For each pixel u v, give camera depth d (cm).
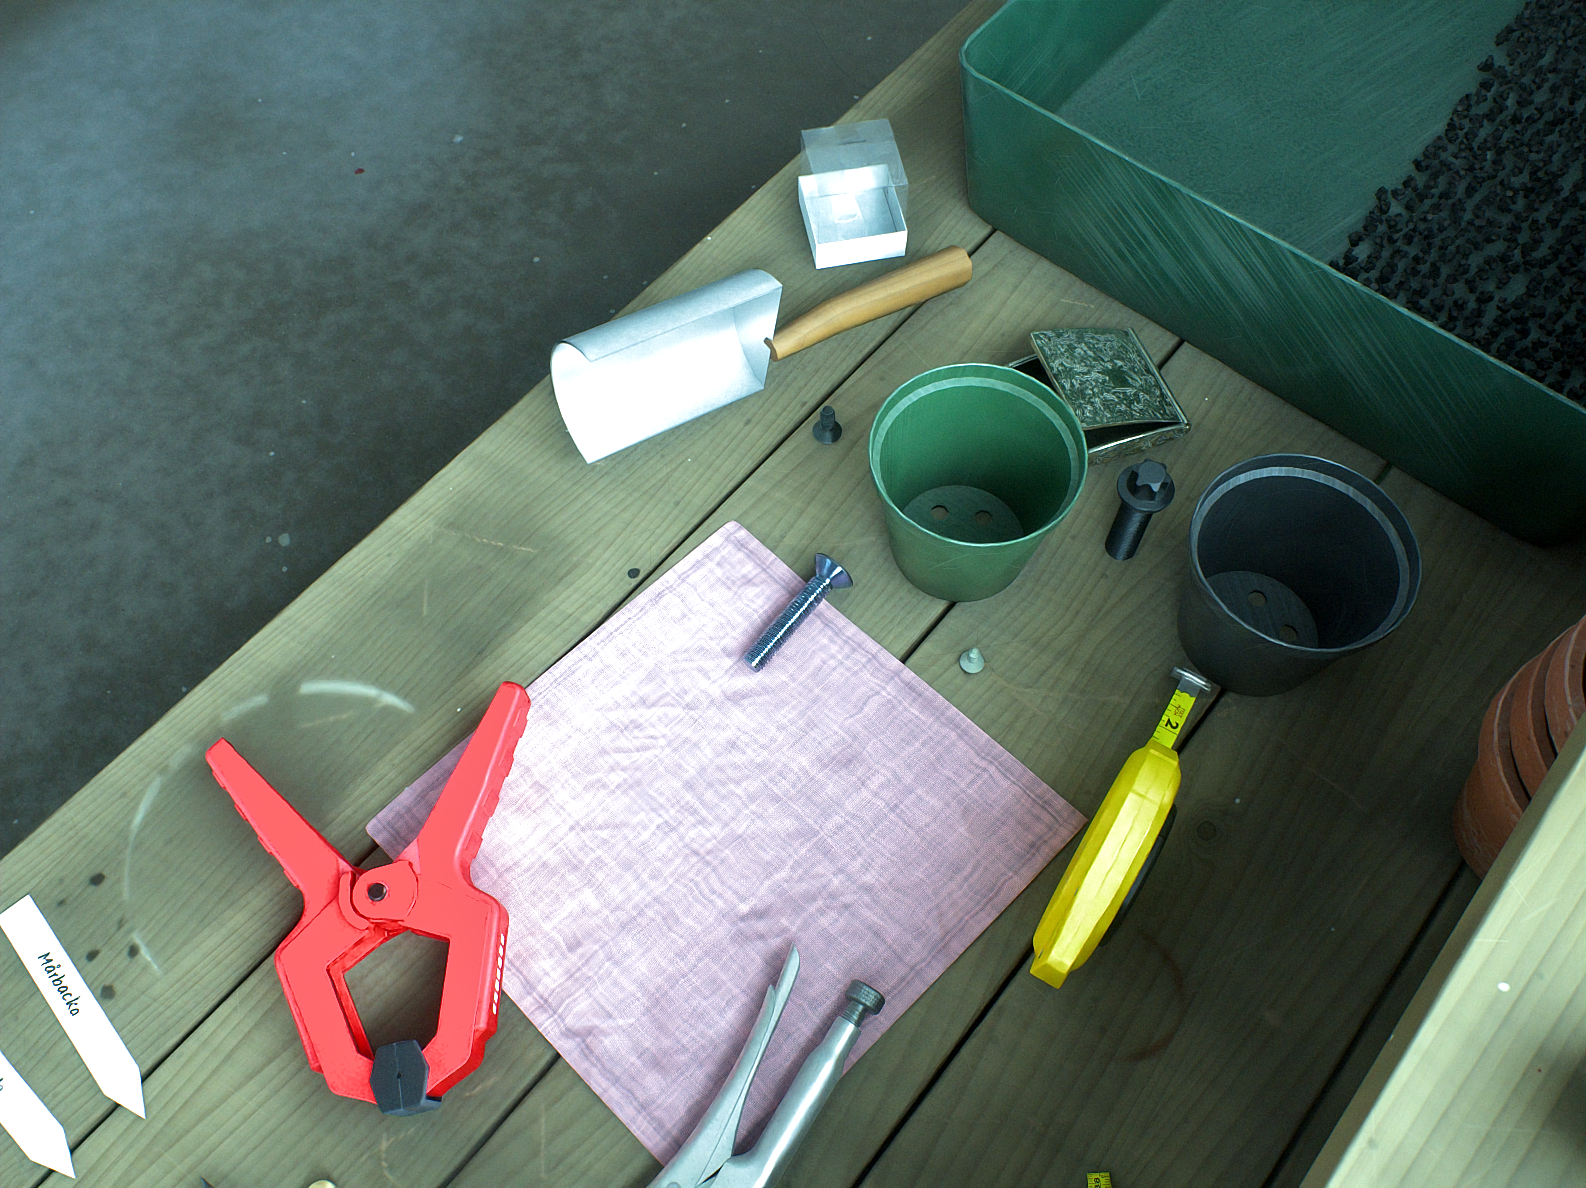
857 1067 54.9
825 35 208.8
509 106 202.0
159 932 57.7
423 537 67.0
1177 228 65.3
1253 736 61.6
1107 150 64.4
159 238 190.1
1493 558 65.9
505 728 58.2
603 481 68.5
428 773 60.9
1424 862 58.7
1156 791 50.1
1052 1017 55.8
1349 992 56.1
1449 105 80.2
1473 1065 34.2
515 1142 53.6
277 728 62.2
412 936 57.6
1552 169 77.6
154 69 206.6
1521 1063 34.2
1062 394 65.7
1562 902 36.2
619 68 205.7
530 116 201.0
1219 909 57.8
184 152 198.1
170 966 57.0
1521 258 74.5
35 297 185.2
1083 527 66.9
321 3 213.4
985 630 64.3
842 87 203.3
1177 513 67.3
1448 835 59.3
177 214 192.3
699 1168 51.5
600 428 67.3
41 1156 53.3
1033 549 60.9
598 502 67.9
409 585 65.7
